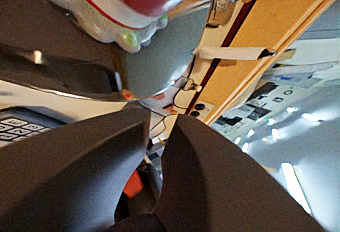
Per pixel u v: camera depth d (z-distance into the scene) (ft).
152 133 1.310
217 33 0.680
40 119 0.399
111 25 0.211
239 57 0.554
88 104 0.528
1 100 0.342
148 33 0.269
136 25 0.210
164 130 1.487
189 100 1.214
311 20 0.547
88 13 0.188
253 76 0.810
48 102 0.422
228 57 0.598
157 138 1.572
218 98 0.978
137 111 0.171
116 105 0.639
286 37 0.591
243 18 0.687
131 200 1.330
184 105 1.238
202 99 1.132
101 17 0.194
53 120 0.458
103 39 0.241
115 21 0.201
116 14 0.177
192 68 0.780
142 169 2.001
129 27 0.220
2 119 0.324
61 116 0.495
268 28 0.591
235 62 0.773
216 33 0.675
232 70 0.807
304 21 0.561
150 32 0.271
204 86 1.101
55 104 0.442
